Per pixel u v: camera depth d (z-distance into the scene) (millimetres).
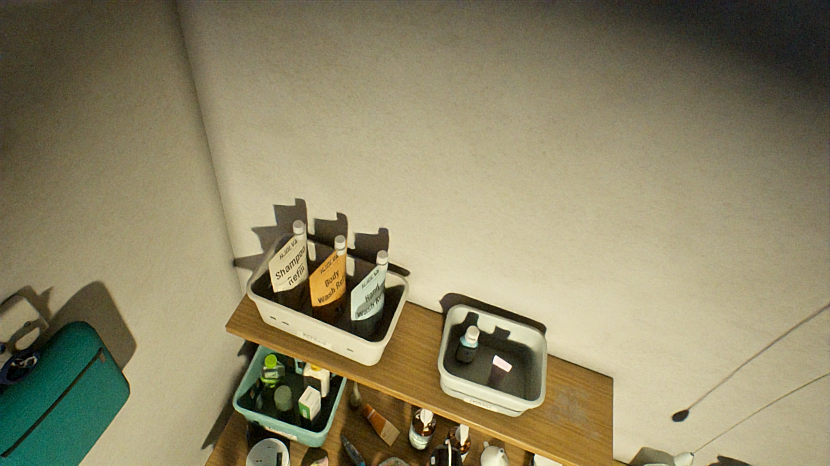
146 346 971
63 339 693
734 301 824
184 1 781
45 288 700
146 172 829
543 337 988
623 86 649
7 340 655
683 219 752
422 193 886
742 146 653
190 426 1261
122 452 1000
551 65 661
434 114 768
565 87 675
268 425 1270
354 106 808
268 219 1083
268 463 1243
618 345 988
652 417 1110
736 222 728
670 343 937
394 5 676
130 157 783
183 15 799
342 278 993
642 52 615
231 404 1489
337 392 1415
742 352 894
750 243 743
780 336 843
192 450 1313
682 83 624
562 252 873
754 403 971
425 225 938
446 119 767
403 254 1016
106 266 800
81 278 756
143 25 735
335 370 997
